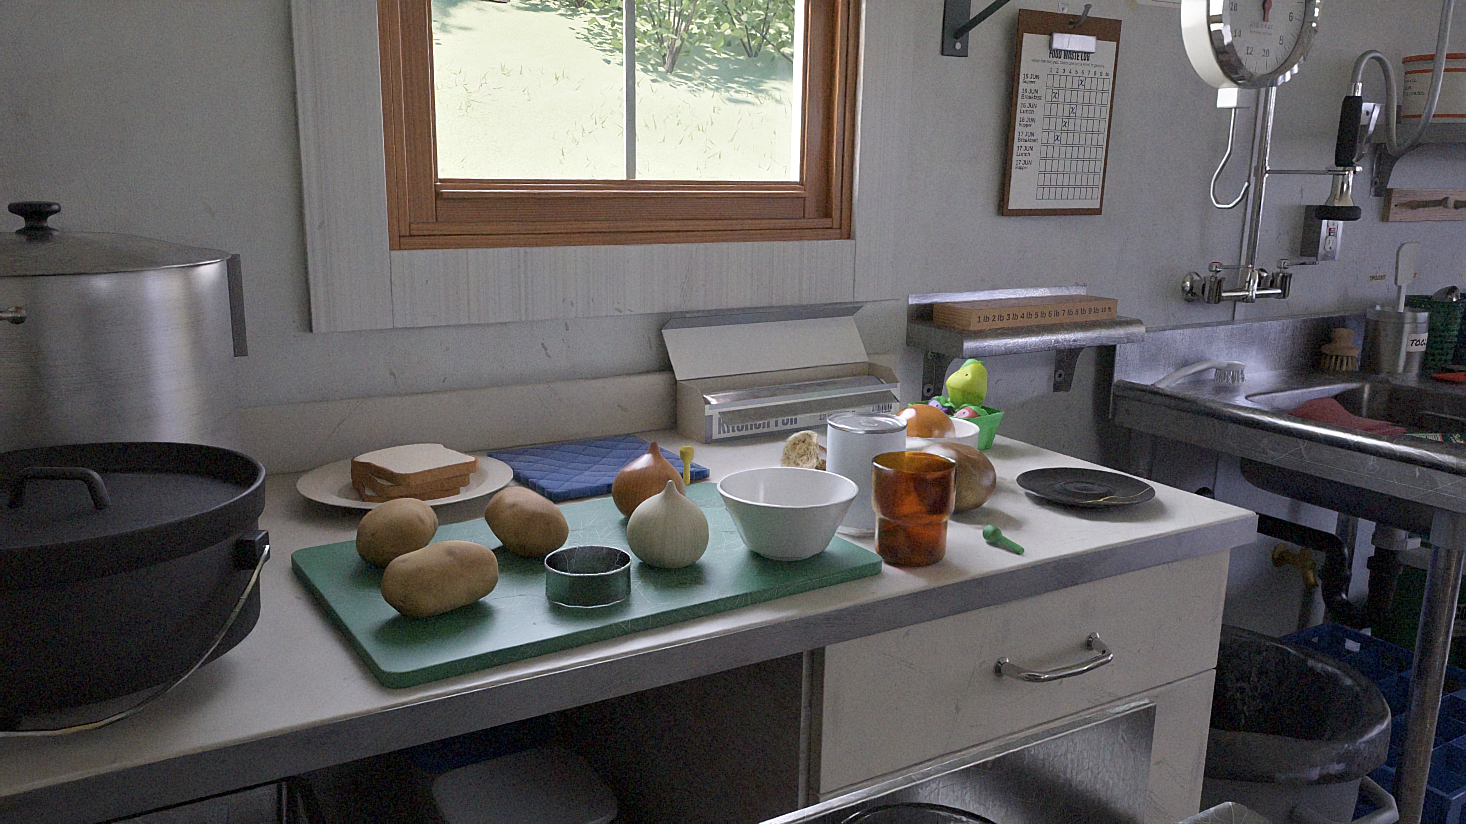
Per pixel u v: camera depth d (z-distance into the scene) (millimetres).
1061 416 2012
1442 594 1567
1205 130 2056
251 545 767
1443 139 2115
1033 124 1813
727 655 899
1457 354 2381
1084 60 1838
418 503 1010
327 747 746
